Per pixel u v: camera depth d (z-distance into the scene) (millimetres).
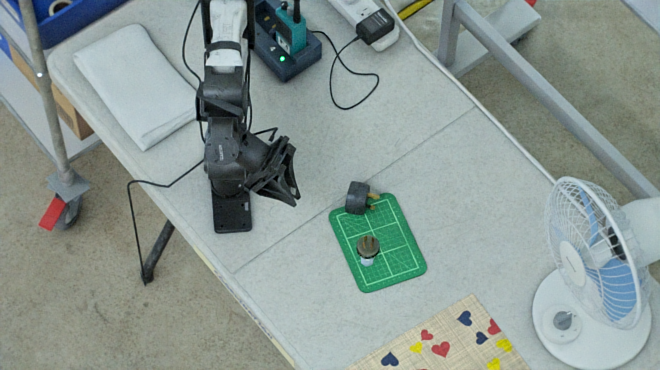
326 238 3043
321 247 3033
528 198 3091
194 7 3303
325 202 3081
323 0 3316
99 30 3272
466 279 3004
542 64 4145
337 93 3204
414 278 3004
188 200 3080
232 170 2961
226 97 2835
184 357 3729
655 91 4109
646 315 2953
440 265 3018
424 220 3065
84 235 3883
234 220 3047
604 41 4183
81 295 3804
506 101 4088
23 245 3868
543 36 4189
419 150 3141
